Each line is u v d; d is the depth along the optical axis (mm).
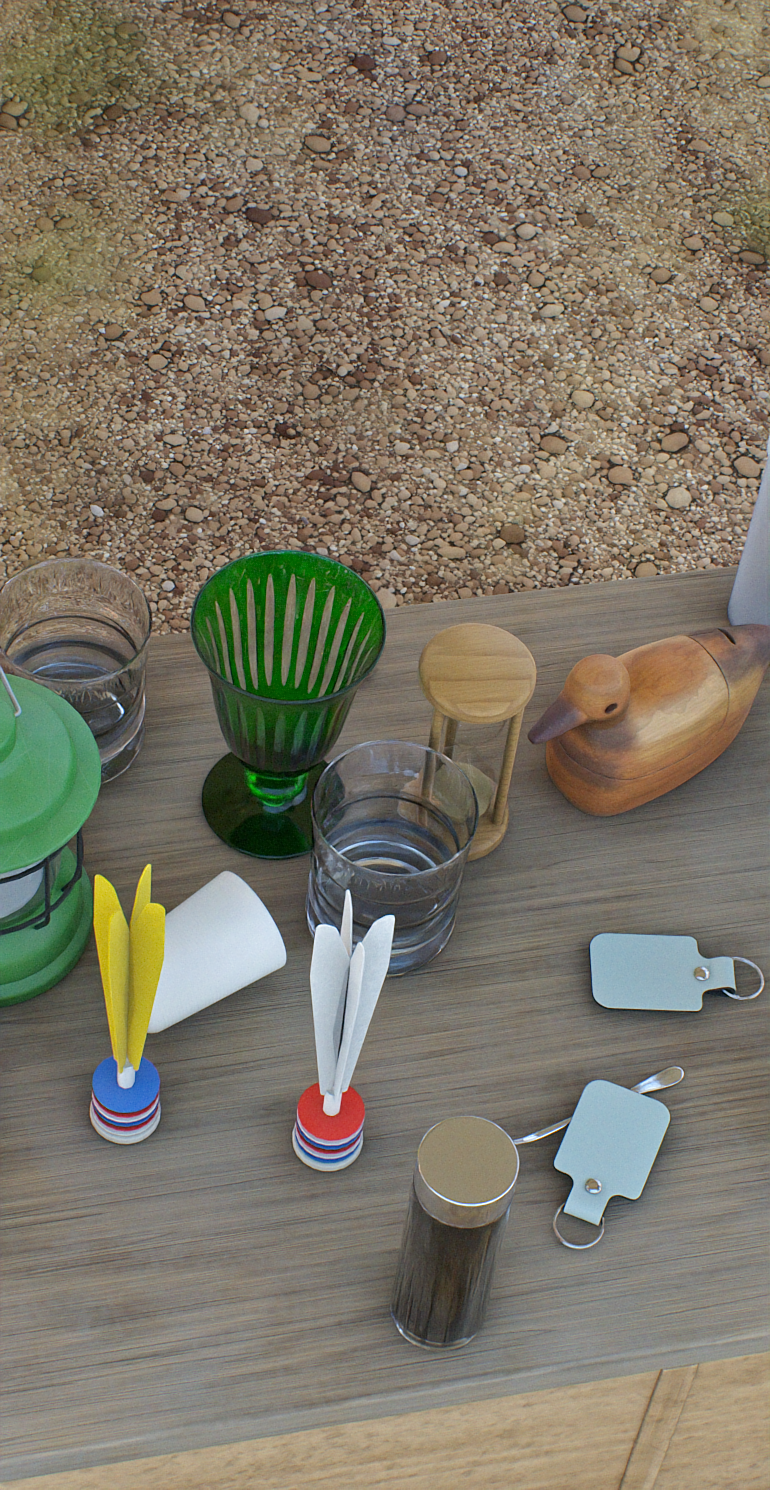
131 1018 1407
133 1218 1449
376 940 1339
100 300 3204
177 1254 1440
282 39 3471
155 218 3283
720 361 3217
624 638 1684
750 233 3336
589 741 1568
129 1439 1383
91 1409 1390
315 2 3514
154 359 3159
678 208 3352
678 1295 1446
